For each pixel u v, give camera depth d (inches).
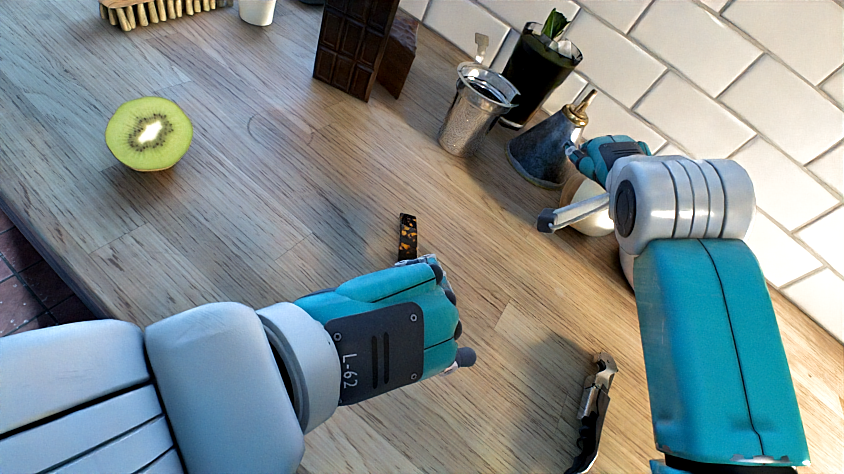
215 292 9.51
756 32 16.38
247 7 16.86
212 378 3.40
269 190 12.09
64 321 36.33
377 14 13.96
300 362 4.08
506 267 14.07
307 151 13.80
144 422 2.92
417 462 8.90
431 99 19.48
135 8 14.34
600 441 11.10
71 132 10.57
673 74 19.19
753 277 6.58
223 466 3.24
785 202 19.37
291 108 14.92
